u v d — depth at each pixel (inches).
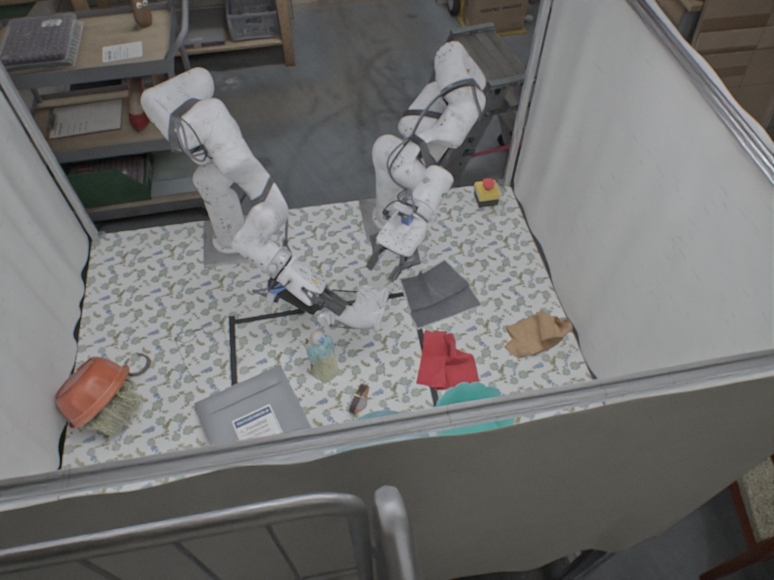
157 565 32.29
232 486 25.27
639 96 48.13
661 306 49.68
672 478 38.47
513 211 78.51
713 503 85.62
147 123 102.53
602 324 60.13
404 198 56.84
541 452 28.54
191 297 70.16
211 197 66.10
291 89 142.21
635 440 29.73
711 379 26.56
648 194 49.35
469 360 65.15
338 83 143.67
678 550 81.85
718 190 40.76
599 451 30.37
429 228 76.68
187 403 62.23
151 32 94.41
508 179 80.53
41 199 63.39
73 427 56.79
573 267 65.13
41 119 103.79
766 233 36.90
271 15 138.32
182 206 111.76
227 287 71.04
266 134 132.58
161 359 65.28
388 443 24.32
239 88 142.39
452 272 72.44
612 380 25.96
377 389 63.31
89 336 66.94
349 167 126.44
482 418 25.13
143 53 90.99
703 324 44.65
